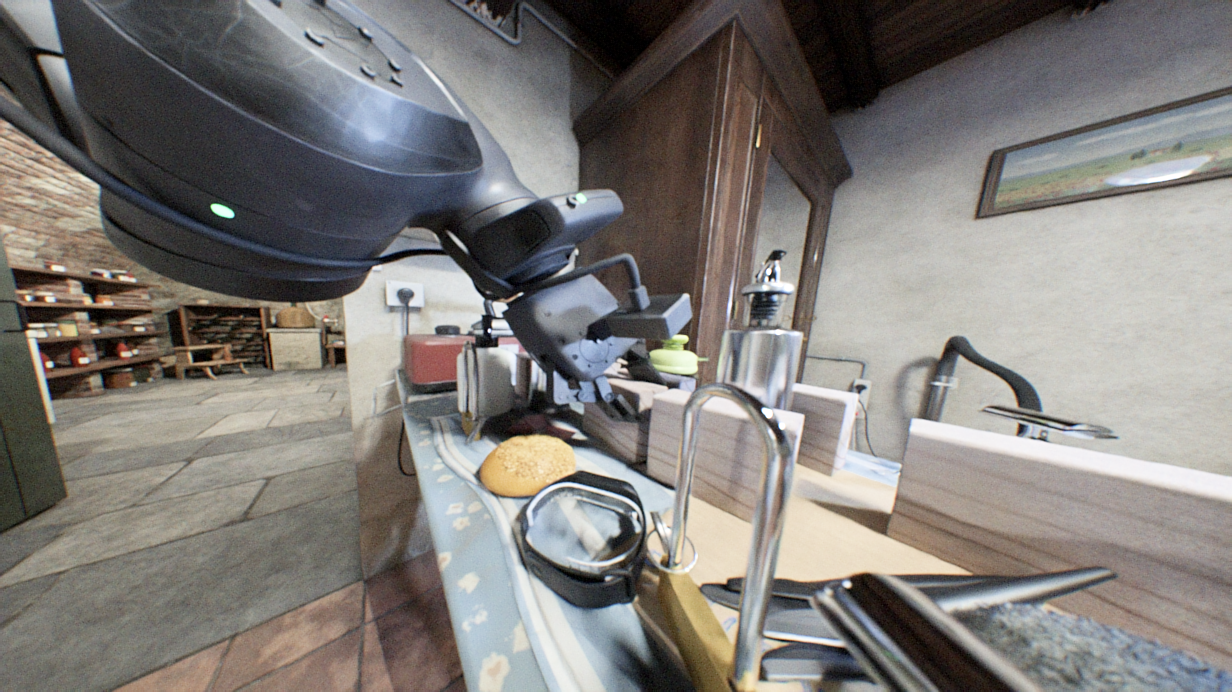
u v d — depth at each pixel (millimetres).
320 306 4141
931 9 858
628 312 167
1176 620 101
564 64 931
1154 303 764
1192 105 709
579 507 180
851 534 159
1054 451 126
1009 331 942
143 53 64
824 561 140
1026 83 896
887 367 1173
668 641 103
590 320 205
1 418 907
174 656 595
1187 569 99
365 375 716
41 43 74
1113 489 109
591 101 1018
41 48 74
